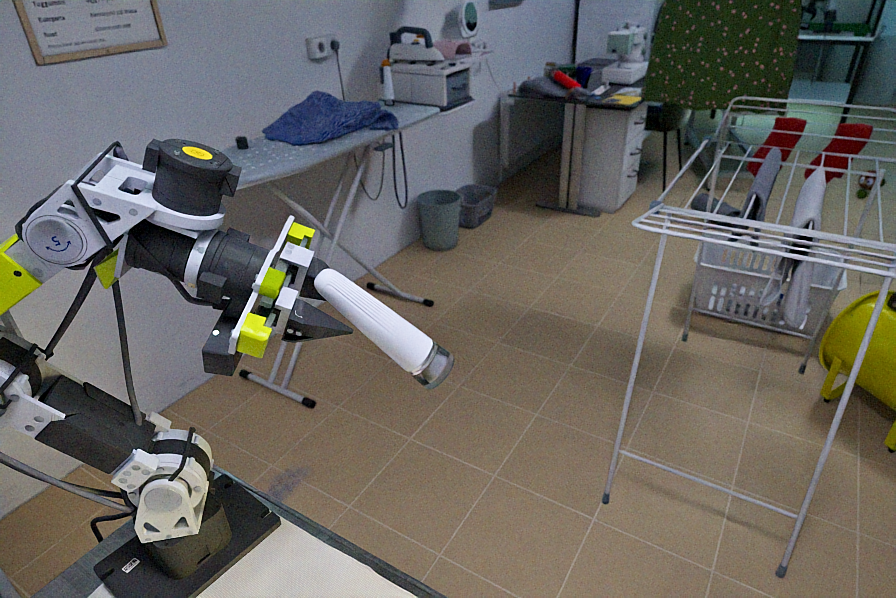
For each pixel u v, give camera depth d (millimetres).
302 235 580
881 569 1550
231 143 2150
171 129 1934
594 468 1880
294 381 2311
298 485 1854
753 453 1915
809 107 5868
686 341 2467
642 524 1692
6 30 1483
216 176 474
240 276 506
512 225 3561
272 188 1973
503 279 2979
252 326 472
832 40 4863
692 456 1912
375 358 2427
